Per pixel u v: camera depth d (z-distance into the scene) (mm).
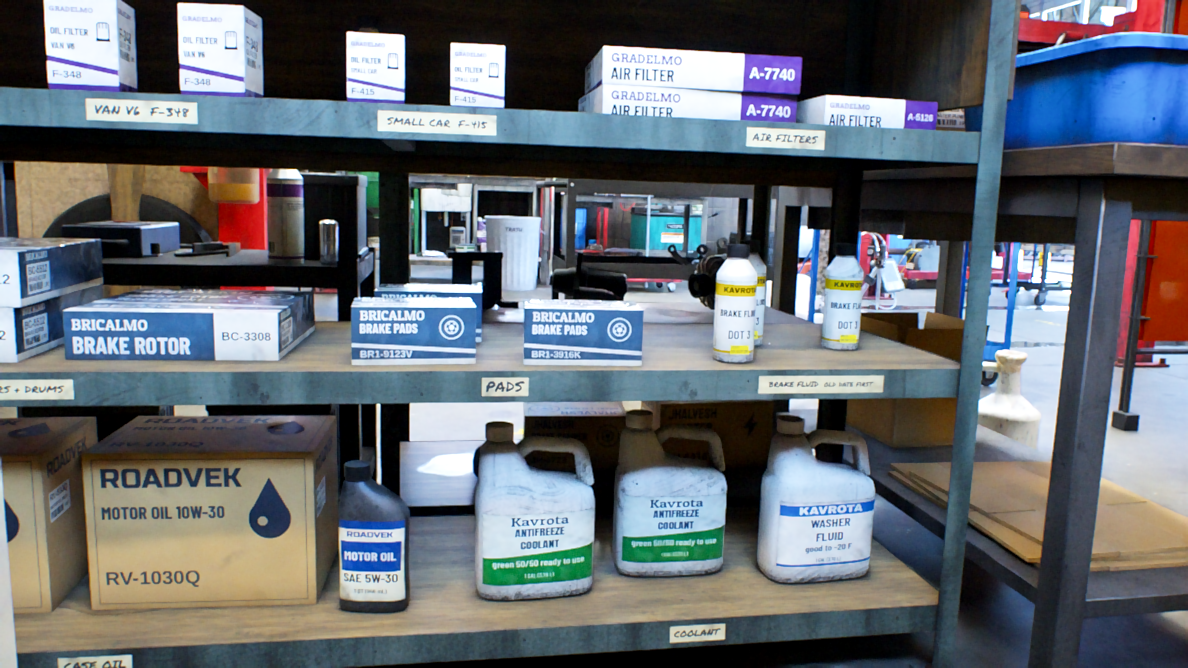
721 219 10977
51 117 1102
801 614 1393
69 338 1230
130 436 1381
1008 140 1461
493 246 7109
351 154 1639
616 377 1281
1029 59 1361
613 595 1437
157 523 1318
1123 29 4532
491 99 1264
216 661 1242
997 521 1576
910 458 2020
